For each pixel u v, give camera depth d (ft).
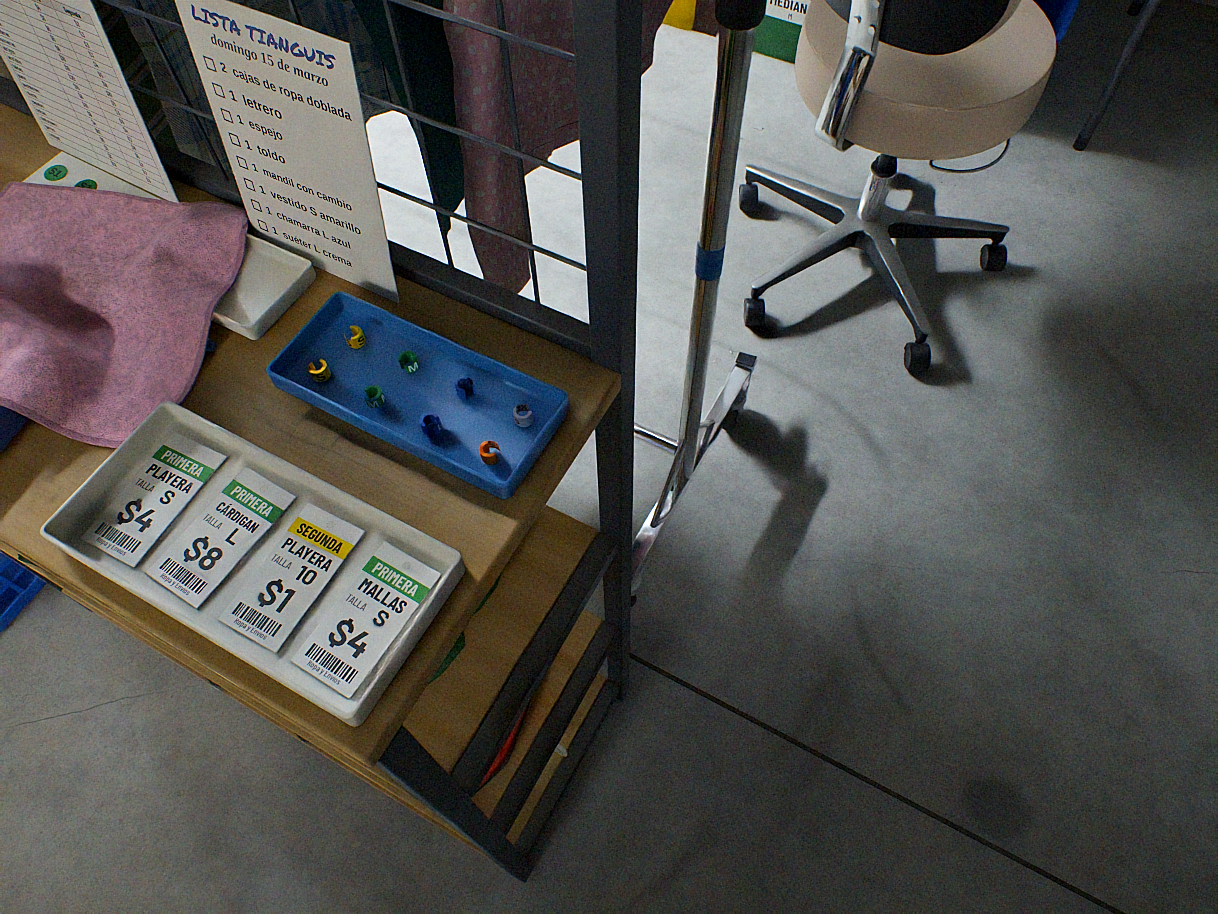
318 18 3.006
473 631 2.677
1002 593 4.854
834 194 5.919
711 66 7.255
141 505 1.858
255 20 1.709
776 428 5.432
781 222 6.331
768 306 5.932
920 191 6.469
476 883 4.155
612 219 1.623
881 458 5.309
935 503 5.147
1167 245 6.155
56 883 4.185
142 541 1.815
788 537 5.050
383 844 4.249
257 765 4.449
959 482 5.216
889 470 5.266
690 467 4.548
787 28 6.991
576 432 1.955
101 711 4.603
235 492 1.871
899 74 4.437
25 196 2.356
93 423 1.975
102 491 1.873
